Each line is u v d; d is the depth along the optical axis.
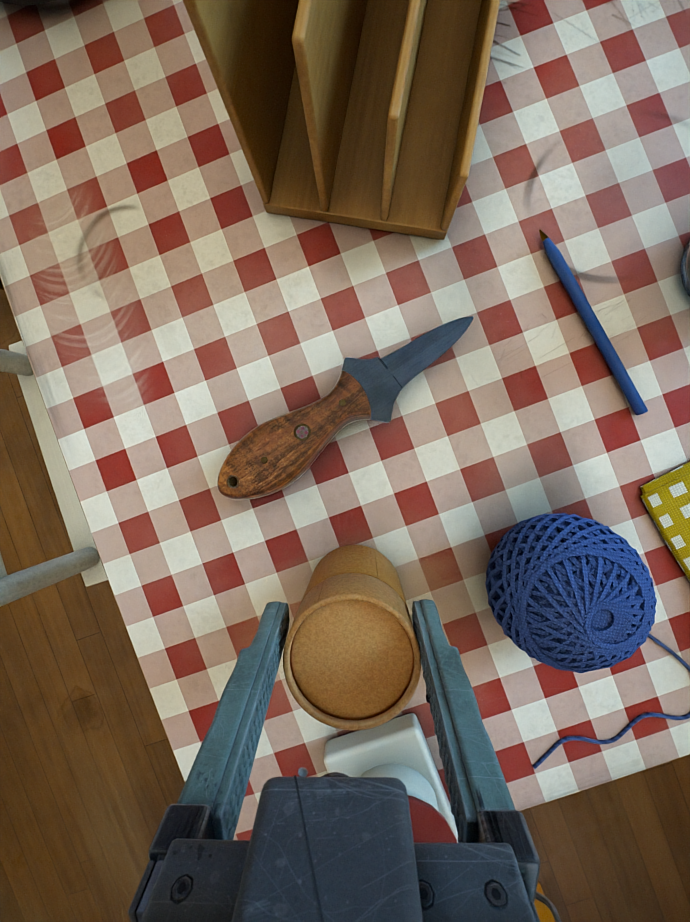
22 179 0.268
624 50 0.247
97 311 0.266
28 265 0.268
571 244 0.250
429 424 0.256
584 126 0.249
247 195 0.260
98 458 0.267
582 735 0.252
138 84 0.263
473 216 0.253
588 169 0.249
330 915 0.057
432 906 0.072
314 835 0.067
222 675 0.264
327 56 0.177
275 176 0.248
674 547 0.245
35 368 0.269
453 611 0.256
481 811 0.095
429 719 0.257
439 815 0.206
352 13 0.209
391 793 0.074
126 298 0.265
